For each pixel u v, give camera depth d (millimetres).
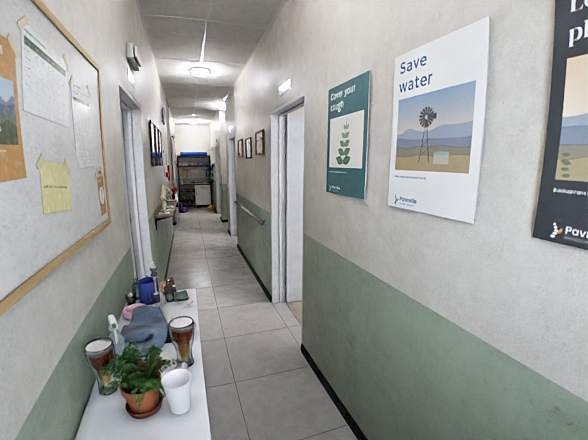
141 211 2637
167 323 1349
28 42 599
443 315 1004
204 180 10534
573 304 618
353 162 1481
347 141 1521
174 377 878
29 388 561
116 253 1462
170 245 5229
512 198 752
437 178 980
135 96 2218
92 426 761
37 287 657
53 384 670
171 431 774
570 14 557
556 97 612
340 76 1566
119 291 1457
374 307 1407
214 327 2773
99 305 1121
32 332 609
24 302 591
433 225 1029
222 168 7497
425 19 974
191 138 10101
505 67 732
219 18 2540
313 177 1999
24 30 577
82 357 885
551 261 664
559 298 648
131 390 822
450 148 918
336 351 1826
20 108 583
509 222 764
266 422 1714
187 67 3908
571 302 622
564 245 635
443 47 901
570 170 601
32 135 641
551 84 618
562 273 641
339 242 1707
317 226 1987
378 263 1358
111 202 1426
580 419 593
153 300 1530
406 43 1076
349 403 1696
